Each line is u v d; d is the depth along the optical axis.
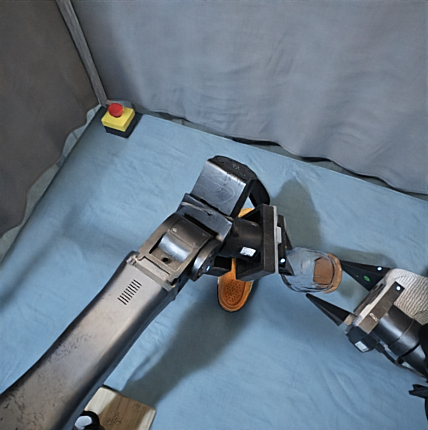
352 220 0.795
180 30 0.655
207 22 0.604
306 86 0.673
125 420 0.594
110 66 0.827
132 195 0.813
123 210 0.794
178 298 0.706
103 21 0.699
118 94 0.923
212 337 0.673
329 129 0.764
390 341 0.441
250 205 0.807
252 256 0.423
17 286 0.709
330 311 0.473
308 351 0.664
